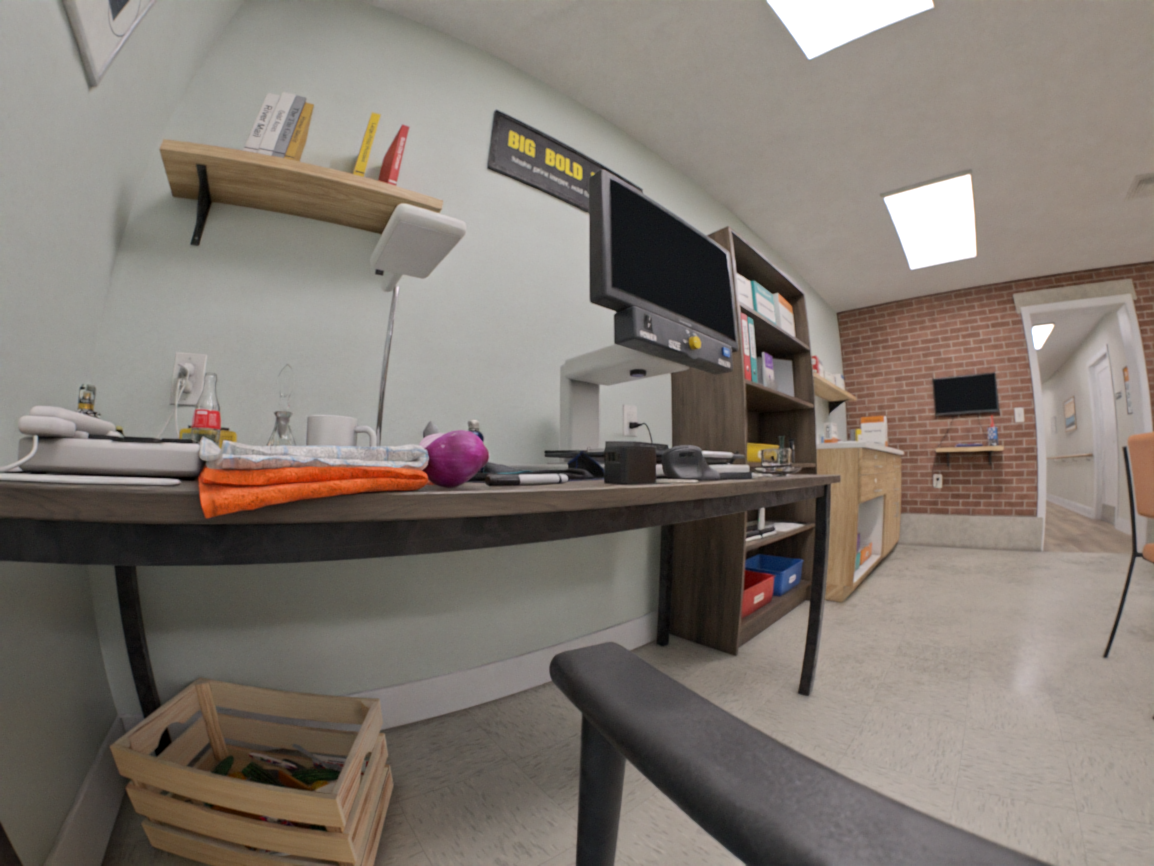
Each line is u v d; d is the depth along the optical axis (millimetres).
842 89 1188
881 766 669
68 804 233
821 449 2046
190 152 524
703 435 1619
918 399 3094
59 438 228
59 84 191
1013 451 2374
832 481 1052
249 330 793
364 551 339
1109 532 2082
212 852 355
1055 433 4580
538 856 554
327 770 625
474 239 1183
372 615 959
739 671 1296
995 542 2439
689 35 1089
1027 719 603
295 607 838
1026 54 604
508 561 1228
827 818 63
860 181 1768
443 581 1092
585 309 1464
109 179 432
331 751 683
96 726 406
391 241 579
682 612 1648
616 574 1516
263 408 818
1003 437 2451
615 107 1524
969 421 2705
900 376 3231
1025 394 2282
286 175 686
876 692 998
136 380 622
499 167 1220
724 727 109
